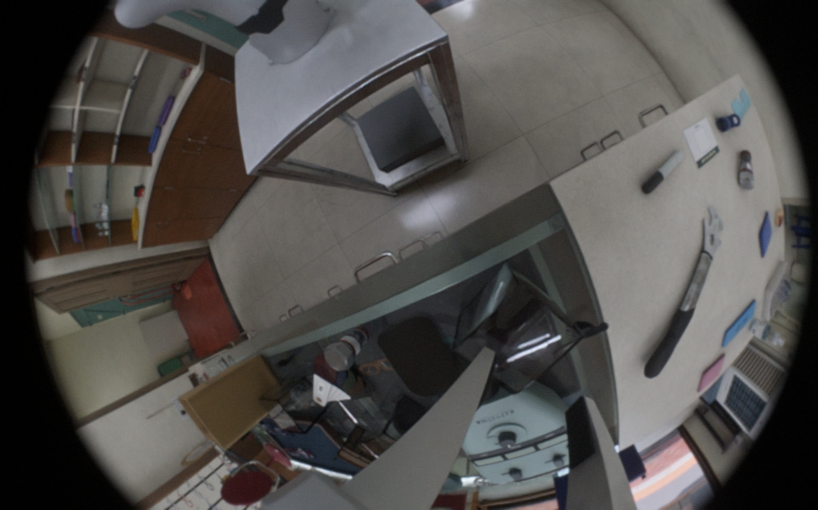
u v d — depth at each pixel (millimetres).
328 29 282
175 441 524
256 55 334
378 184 943
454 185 1094
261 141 342
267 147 339
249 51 341
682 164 142
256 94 339
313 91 302
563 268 295
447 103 455
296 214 1363
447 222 1126
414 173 986
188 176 846
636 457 295
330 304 293
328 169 602
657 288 171
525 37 866
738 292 107
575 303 302
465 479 307
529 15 821
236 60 357
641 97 725
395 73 300
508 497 1268
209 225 1407
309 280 1397
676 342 140
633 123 780
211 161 903
